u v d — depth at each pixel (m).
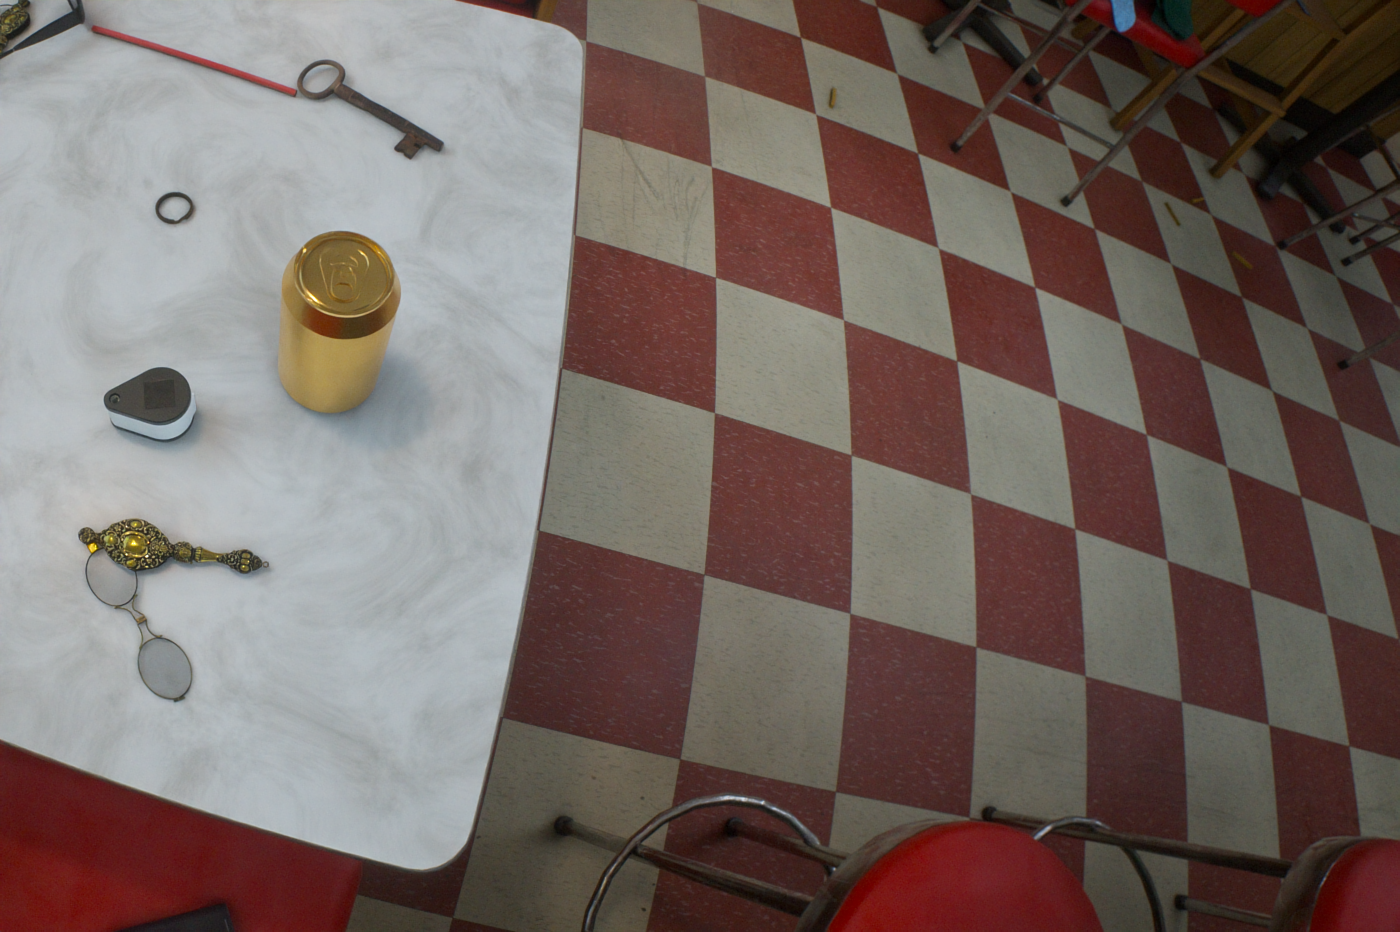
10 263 0.579
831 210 1.464
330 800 0.425
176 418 0.489
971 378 1.289
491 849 1.058
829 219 1.455
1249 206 1.435
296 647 0.461
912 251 1.415
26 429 0.526
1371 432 1.133
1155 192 1.463
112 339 0.548
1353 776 0.857
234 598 0.475
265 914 0.652
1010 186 1.480
